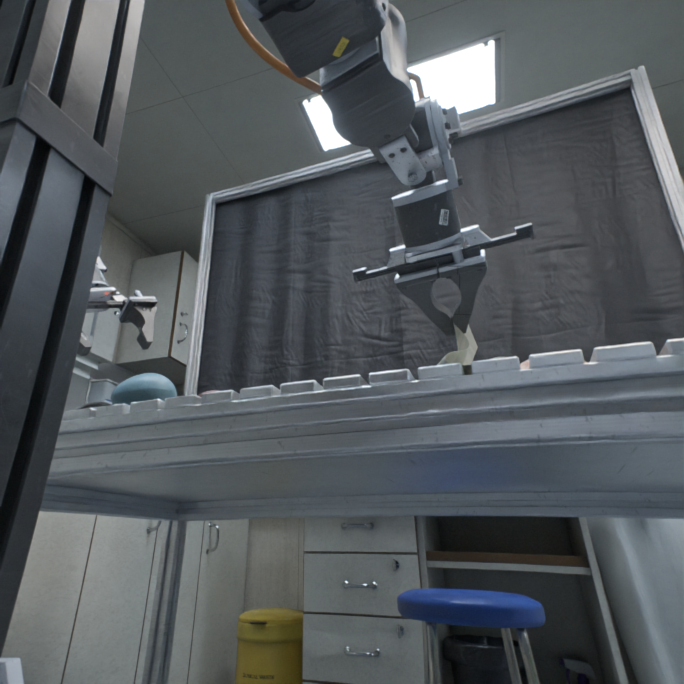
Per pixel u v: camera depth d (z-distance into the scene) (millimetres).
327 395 487
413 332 1385
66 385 257
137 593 1638
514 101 1999
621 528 1557
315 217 1679
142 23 1730
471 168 1525
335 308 1506
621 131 1395
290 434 508
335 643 1648
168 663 1259
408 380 464
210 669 1960
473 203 1477
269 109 2027
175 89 1953
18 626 1261
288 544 2284
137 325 755
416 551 1666
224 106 2018
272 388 515
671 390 396
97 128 322
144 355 2484
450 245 487
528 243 1372
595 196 1345
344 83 380
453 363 487
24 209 263
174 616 1297
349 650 1624
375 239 1564
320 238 1634
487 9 1682
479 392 445
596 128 1426
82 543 1457
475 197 1480
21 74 275
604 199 1335
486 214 1441
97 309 743
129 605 1601
